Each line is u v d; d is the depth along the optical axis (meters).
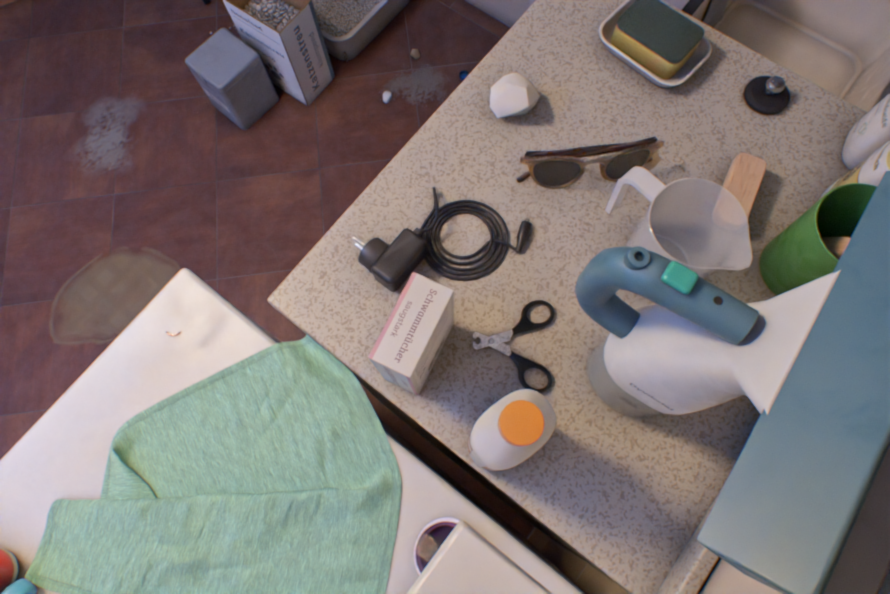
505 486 0.552
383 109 1.686
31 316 1.531
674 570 0.516
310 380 0.601
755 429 0.318
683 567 0.505
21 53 1.789
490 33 1.754
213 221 1.596
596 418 0.568
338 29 1.716
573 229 0.628
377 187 0.650
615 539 0.535
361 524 0.559
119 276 1.557
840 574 0.262
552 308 0.597
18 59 1.782
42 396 1.466
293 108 1.697
